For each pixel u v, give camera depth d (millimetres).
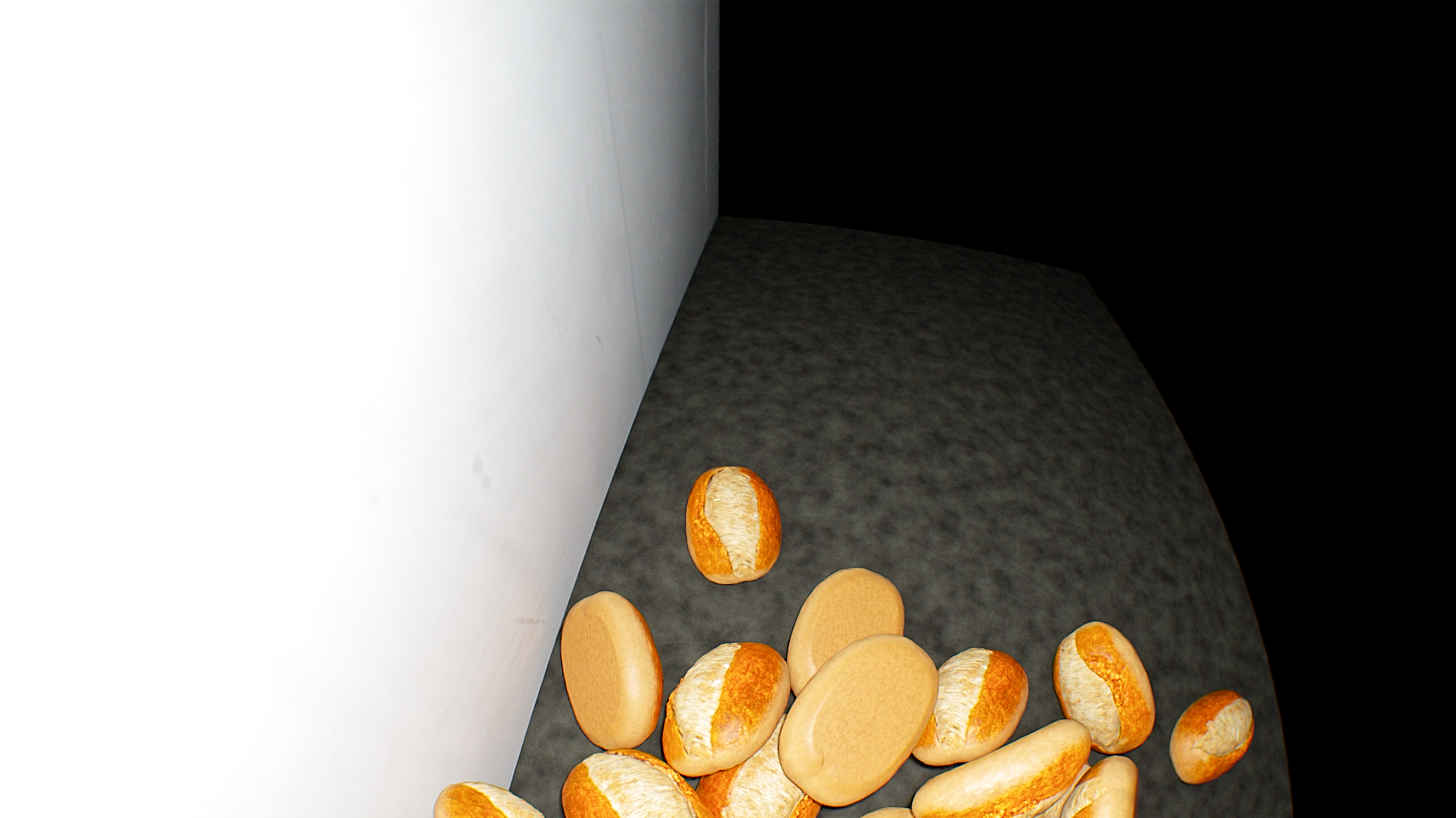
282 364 127
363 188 147
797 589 429
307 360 138
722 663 312
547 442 348
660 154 513
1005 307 748
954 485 504
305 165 118
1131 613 386
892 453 534
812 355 647
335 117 123
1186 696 315
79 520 56
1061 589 413
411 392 199
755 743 268
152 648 75
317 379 144
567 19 255
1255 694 293
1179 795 253
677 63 510
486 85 202
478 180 218
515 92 228
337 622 157
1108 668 285
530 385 313
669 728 287
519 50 218
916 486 504
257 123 93
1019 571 430
